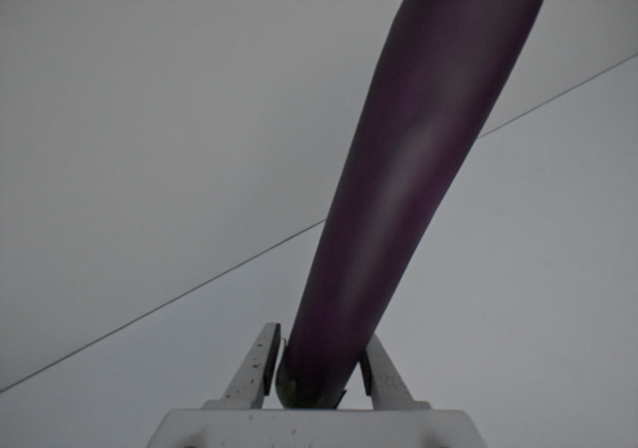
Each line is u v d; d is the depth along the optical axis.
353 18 0.143
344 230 0.092
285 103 0.165
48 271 0.177
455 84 0.077
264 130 0.174
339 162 0.253
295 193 0.258
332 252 0.094
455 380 0.265
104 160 0.136
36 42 0.091
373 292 0.091
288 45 0.136
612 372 0.262
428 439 0.053
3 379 0.260
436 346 0.279
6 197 0.126
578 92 0.433
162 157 0.152
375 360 0.099
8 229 0.139
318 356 0.095
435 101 0.078
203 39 0.115
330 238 0.096
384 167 0.084
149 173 0.156
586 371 0.263
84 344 0.288
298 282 0.315
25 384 0.280
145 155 0.145
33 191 0.130
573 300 0.293
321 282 0.096
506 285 0.303
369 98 0.090
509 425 0.247
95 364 0.285
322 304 0.094
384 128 0.083
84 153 0.128
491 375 0.265
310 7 0.127
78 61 0.100
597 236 0.324
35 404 0.271
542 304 0.293
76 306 0.225
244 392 0.085
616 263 0.309
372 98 0.089
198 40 0.114
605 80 0.443
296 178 0.238
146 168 0.152
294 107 0.171
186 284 0.297
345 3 0.134
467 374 0.267
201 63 0.122
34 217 0.141
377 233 0.087
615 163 0.370
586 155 0.378
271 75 0.145
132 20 0.099
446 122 0.079
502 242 0.326
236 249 0.290
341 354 0.095
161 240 0.211
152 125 0.134
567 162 0.374
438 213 0.347
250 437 0.053
